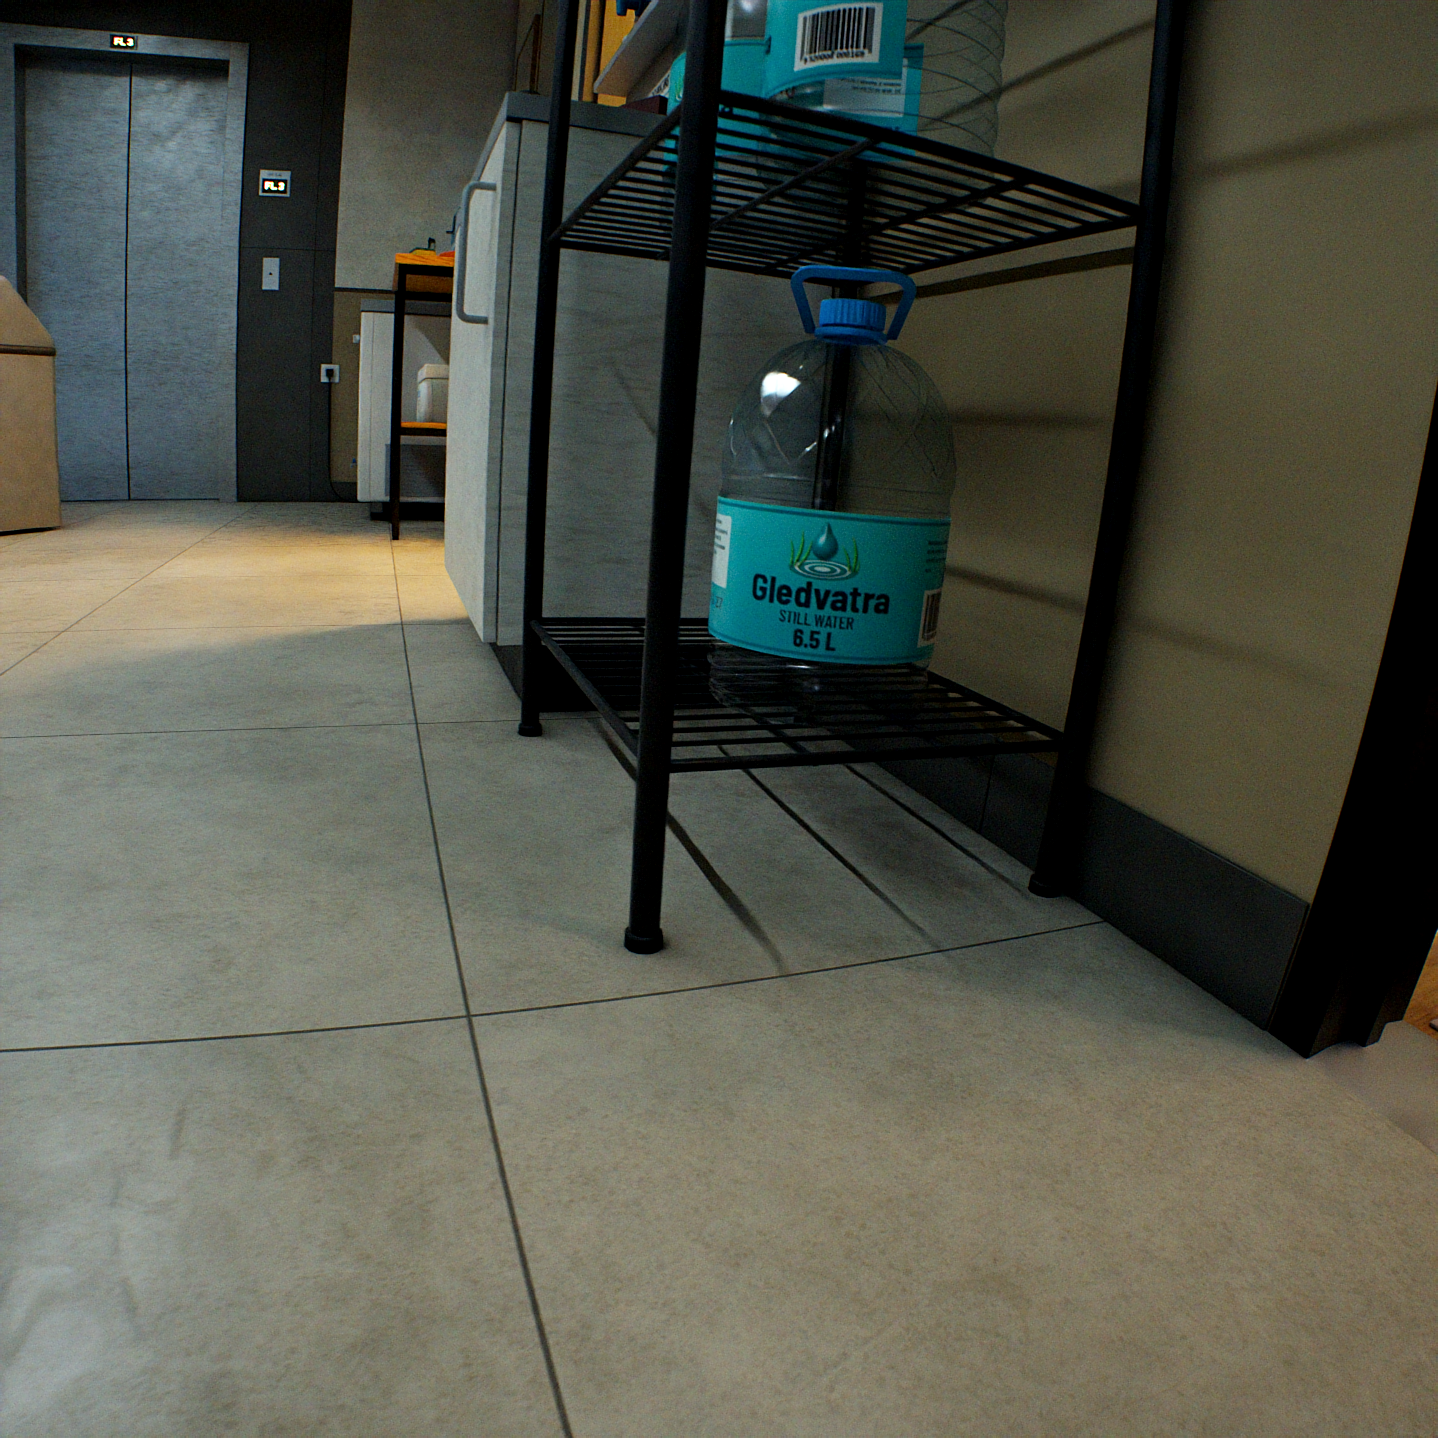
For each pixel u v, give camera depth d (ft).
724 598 2.316
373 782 2.901
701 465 3.667
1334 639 1.703
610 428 3.494
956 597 2.974
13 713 3.220
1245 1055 1.774
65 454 12.440
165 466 13.063
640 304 3.380
